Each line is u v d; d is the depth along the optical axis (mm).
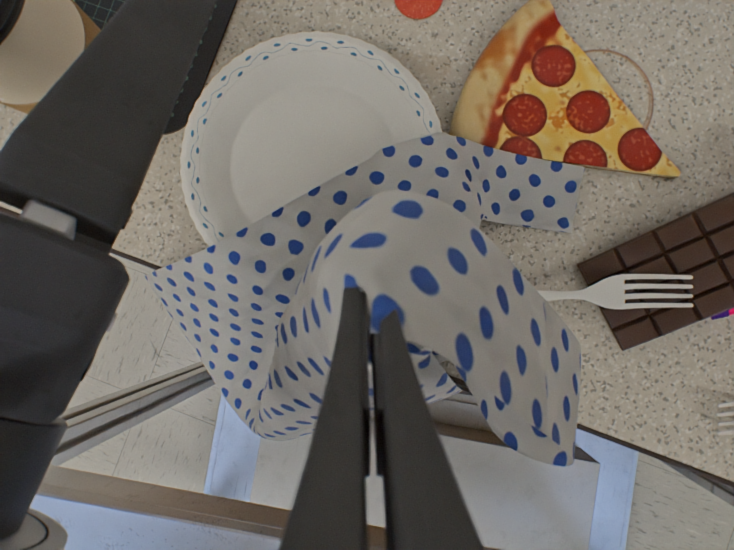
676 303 322
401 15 364
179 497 402
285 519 395
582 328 348
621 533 1059
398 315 94
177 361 1260
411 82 320
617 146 348
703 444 341
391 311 94
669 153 352
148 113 128
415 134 322
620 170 349
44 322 105
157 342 1265
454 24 363
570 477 971
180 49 141
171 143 365
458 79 360
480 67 346
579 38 359
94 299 111
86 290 110
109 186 115
